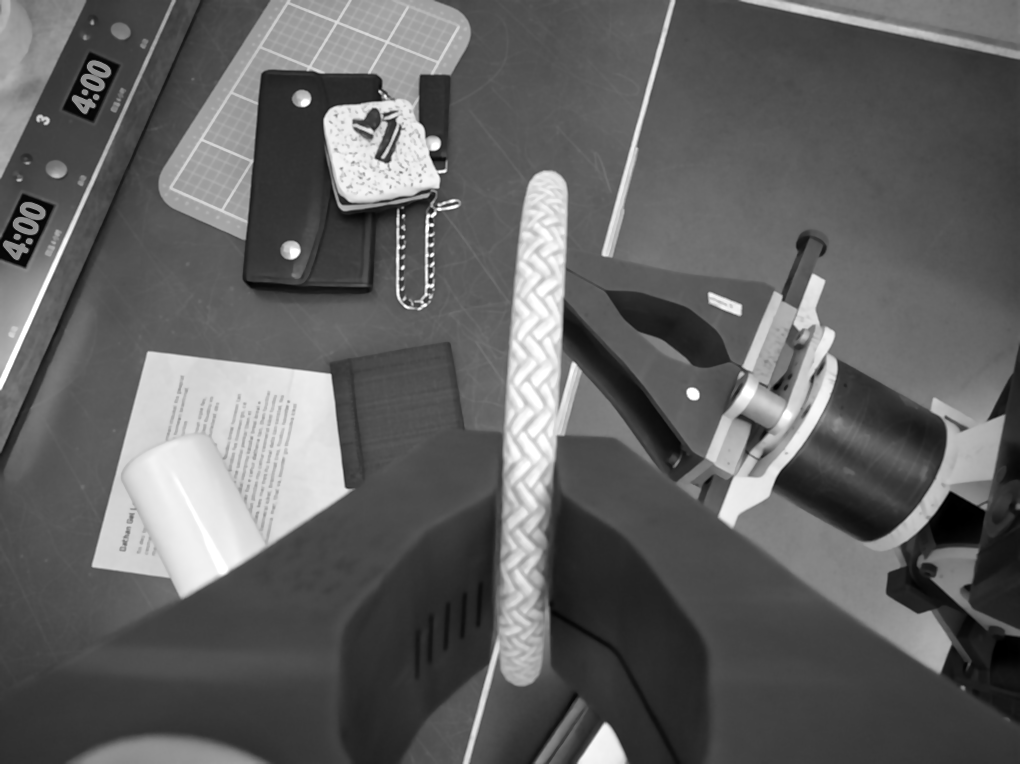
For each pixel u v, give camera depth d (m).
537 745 1.248
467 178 0.665
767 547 1.314
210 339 0.635
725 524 0.091
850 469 0.279
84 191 0.631
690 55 1.554
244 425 0.616
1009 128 1.495
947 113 1.506
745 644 0.070
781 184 1.479
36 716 0.058
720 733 0.059
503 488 0.111
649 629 0.083
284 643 0.067
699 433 0.279
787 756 0.057
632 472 0.105
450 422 0.603
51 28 0.642
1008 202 1.457
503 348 0.627
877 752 0.058
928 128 1.500
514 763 1.242
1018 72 1.524
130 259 0.655
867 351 1.394
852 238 1.448
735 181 1.483
